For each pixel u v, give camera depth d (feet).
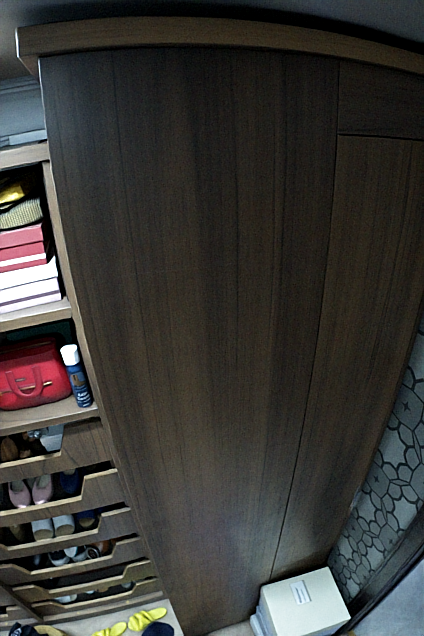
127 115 1.516
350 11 1.350
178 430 2.555
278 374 2.633
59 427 3.814
